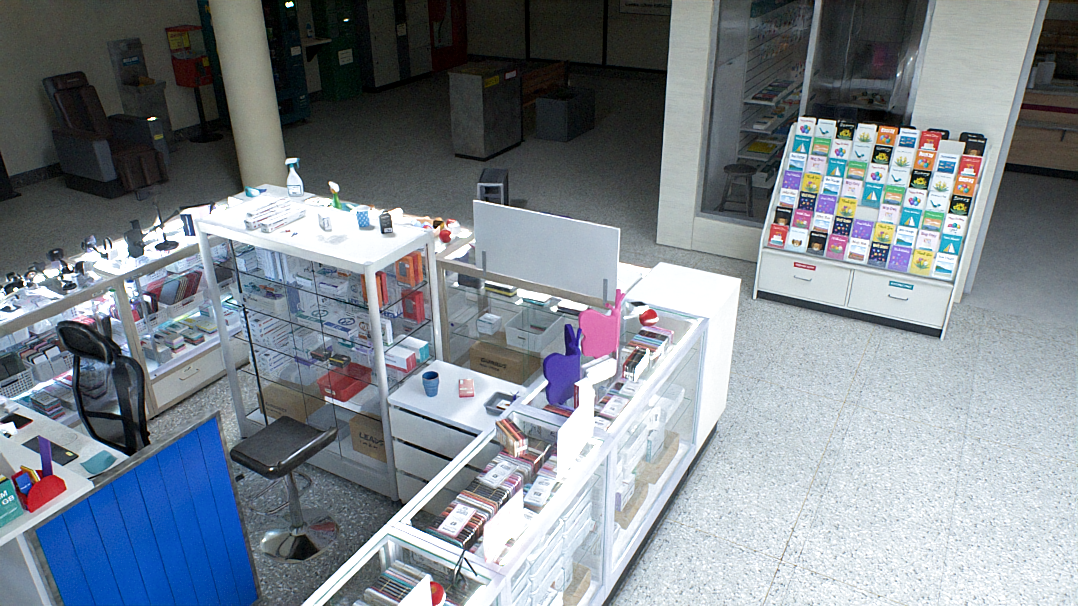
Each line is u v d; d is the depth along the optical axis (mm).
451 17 14164
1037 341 5550
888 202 5662
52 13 8638
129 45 9219
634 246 7111
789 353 5439
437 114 11460
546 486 2873
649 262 6800
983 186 5666
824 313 5949
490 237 4316
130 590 2926
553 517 2621
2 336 4026
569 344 3076
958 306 6028
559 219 4042
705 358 3918
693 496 4161
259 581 3673
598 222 7638
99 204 8224
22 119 8611
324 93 12306
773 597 3561
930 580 3640
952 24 5365
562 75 10793
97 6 9042
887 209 5624
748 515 4030
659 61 13134
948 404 4882
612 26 13296
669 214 6988
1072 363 5289
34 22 8500
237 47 7316
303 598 3582
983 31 5293
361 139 10323
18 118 8573
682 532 3928
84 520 2694
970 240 5853
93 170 8209
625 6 13047
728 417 4784
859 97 11428
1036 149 8660
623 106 11780
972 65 5402
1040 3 5249
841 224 5764
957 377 5151
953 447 4505
